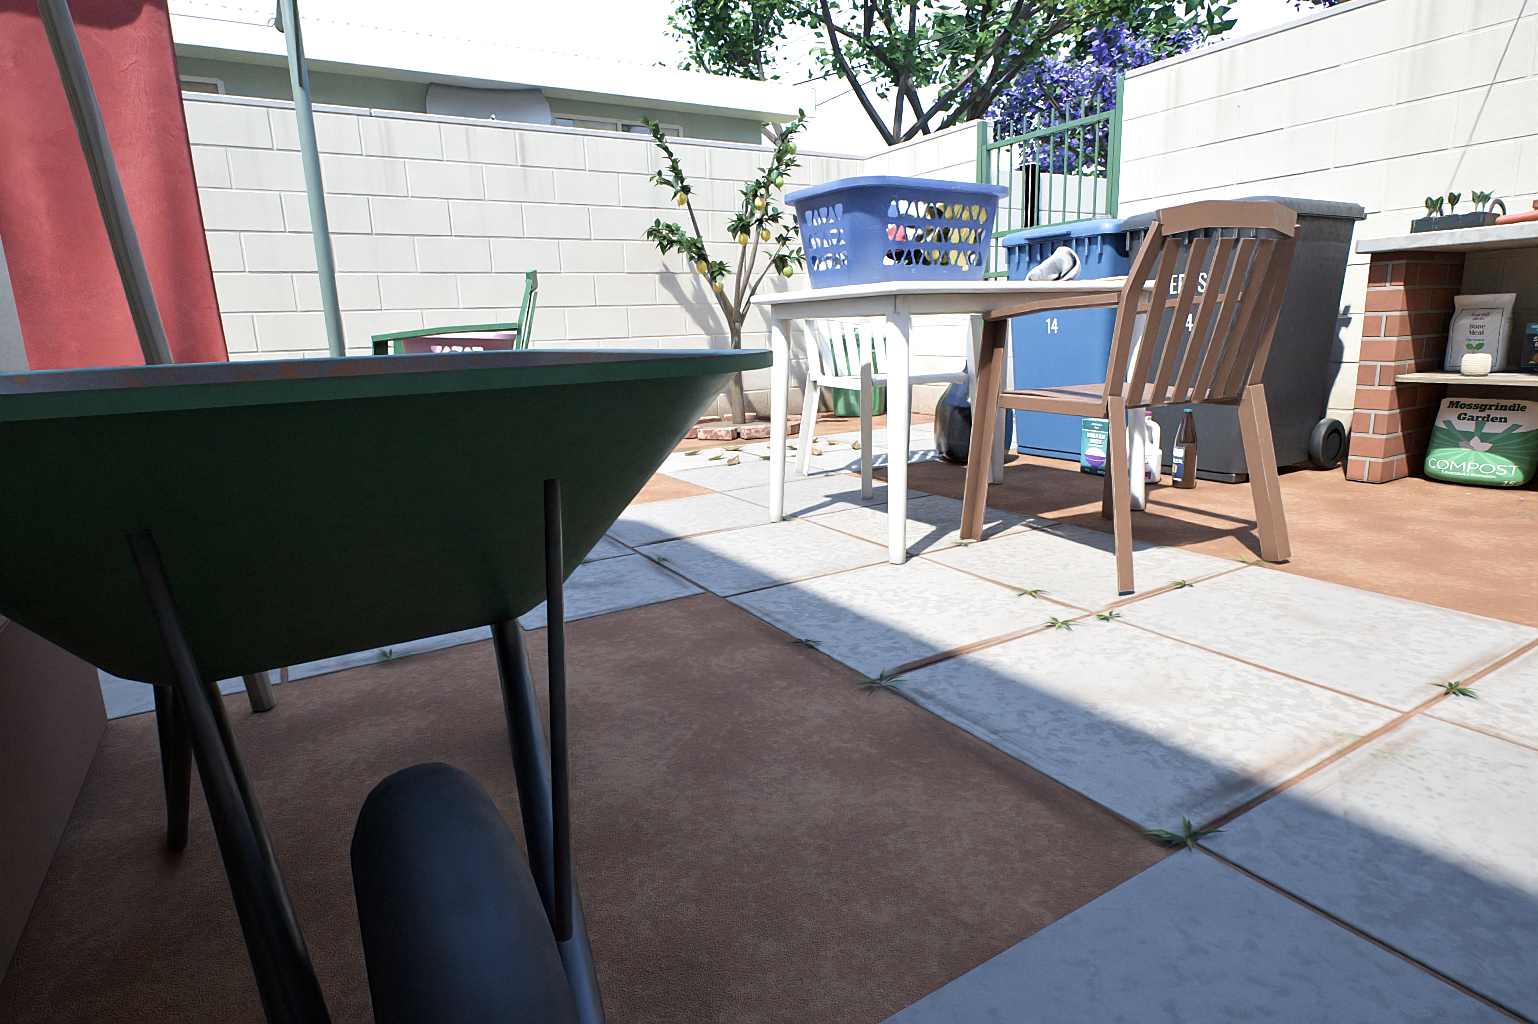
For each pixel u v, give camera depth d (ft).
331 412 1.535
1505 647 4.967
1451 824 3.294
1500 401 9.177
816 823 3.471
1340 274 10.082
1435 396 10.044
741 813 3.562
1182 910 2.873
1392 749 3.866
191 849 3.445
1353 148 10.822
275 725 4.541
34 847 3.209
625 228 16.573
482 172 15.044
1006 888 3.034
